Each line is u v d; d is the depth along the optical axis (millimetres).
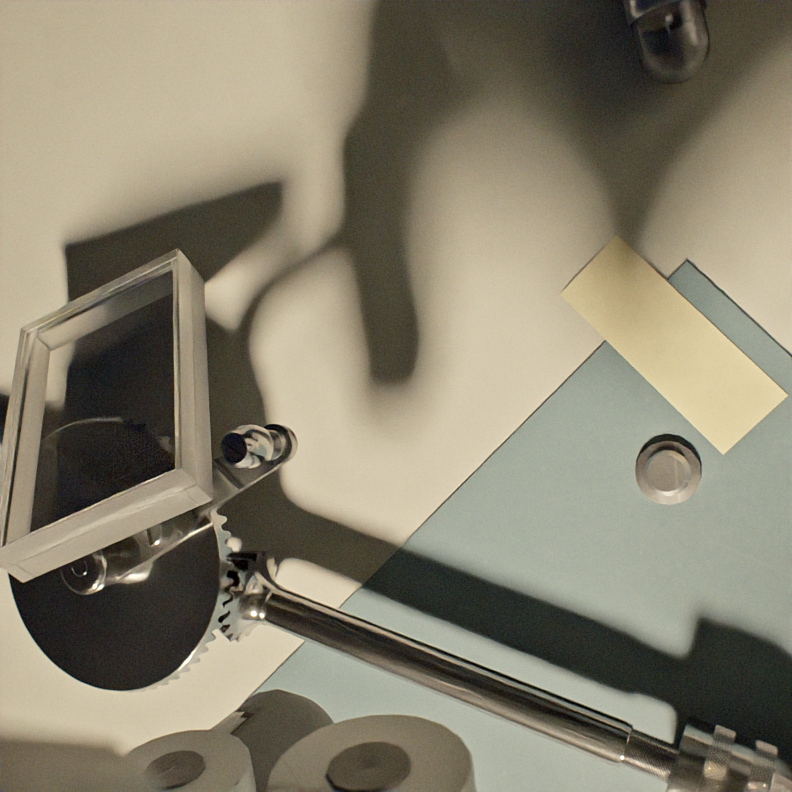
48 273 284
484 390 232
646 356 216
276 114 253
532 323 227
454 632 235
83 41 277
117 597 243
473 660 234
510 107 228
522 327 228
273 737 176
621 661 220
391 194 241
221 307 261
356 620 231
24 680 291
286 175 252
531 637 228
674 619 215
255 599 237
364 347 244
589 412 222
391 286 241
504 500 230
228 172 259
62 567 236
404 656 223
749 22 207
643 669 218
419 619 239
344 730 118
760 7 206
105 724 279
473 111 232
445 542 236
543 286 226
